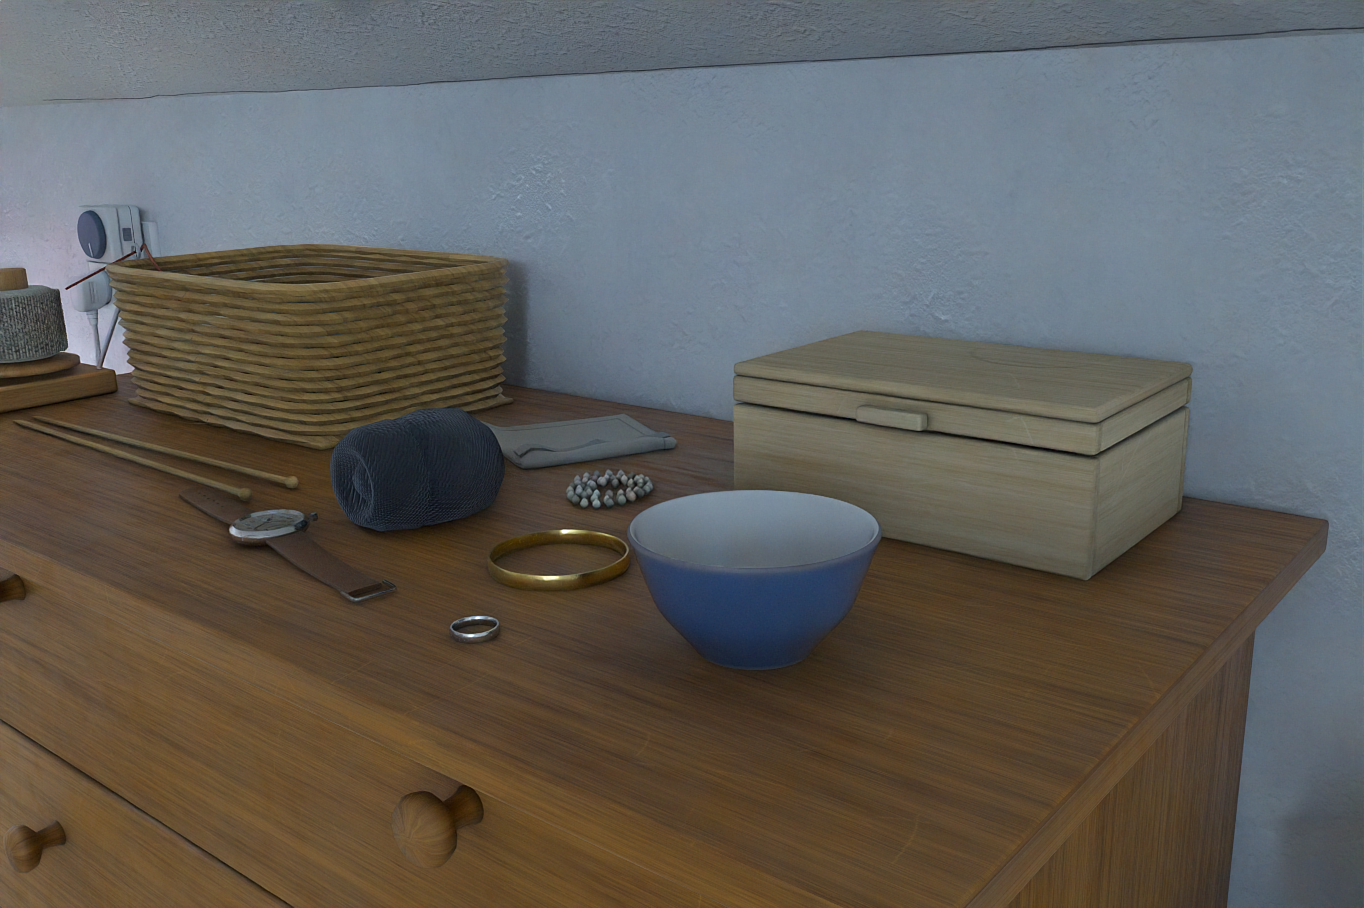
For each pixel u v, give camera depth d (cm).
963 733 42.4
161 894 76.3
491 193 100.8
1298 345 64.7
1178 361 68.8
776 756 41.1
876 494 62.0
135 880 78.4
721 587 44.5
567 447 79.8
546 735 42.9
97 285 133.8
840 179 80.0
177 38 108.1
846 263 81.0
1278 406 66.0
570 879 50.2
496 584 57.1
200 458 78.4
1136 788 54.3
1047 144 70.9
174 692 69.4
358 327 81.1
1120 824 53.3
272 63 108.2
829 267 81.9
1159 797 57.4
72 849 84.2
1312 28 60.7
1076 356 65.8
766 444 65.8
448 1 84.8
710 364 90.0
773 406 65.1
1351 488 64.5
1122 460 57.2
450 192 104.0
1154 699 44.6
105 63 121.7
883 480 61.6
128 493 72.8
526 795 41.0
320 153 114.1
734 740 42.2
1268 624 68.7
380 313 82.1
